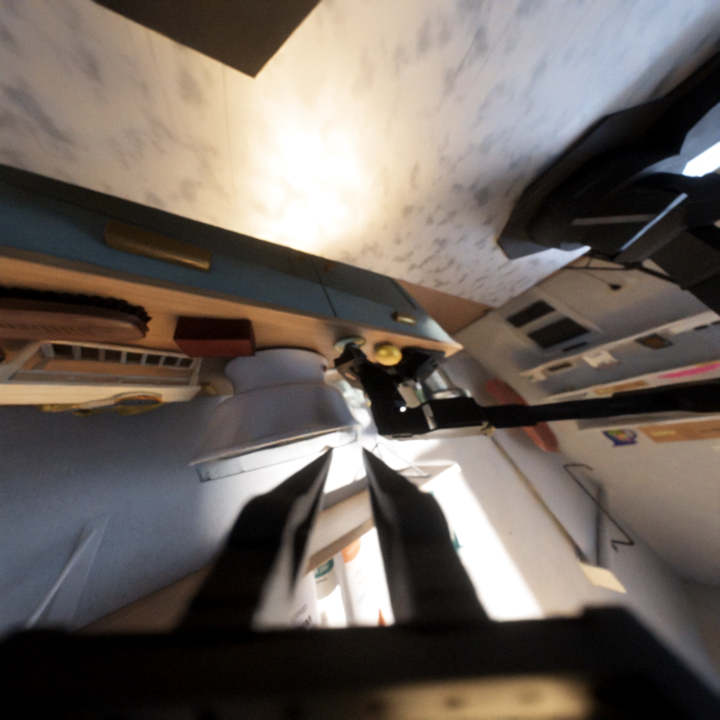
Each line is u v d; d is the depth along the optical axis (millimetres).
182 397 274
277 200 210
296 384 284
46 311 149
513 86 173
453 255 345
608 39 161
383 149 192
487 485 773
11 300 144
